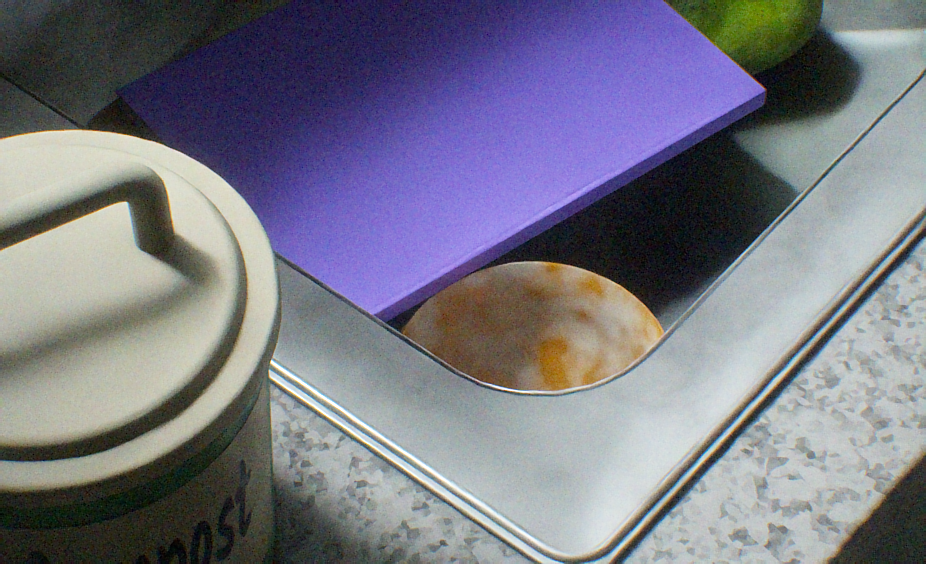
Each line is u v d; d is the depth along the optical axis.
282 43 1.211
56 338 0.782
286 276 0.972
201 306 0.789
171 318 0.787
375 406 0.935
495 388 0.939
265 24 1.219
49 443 0.762
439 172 1.162
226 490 0.815
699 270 1.207
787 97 1.269
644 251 1.214
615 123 1.181
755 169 1.242
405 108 1.186
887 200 0.987
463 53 1.208
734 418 0.928
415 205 1.150
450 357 1.150
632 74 1.200
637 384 0.938
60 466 0.763
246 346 0.788
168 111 1.184
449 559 0.899
